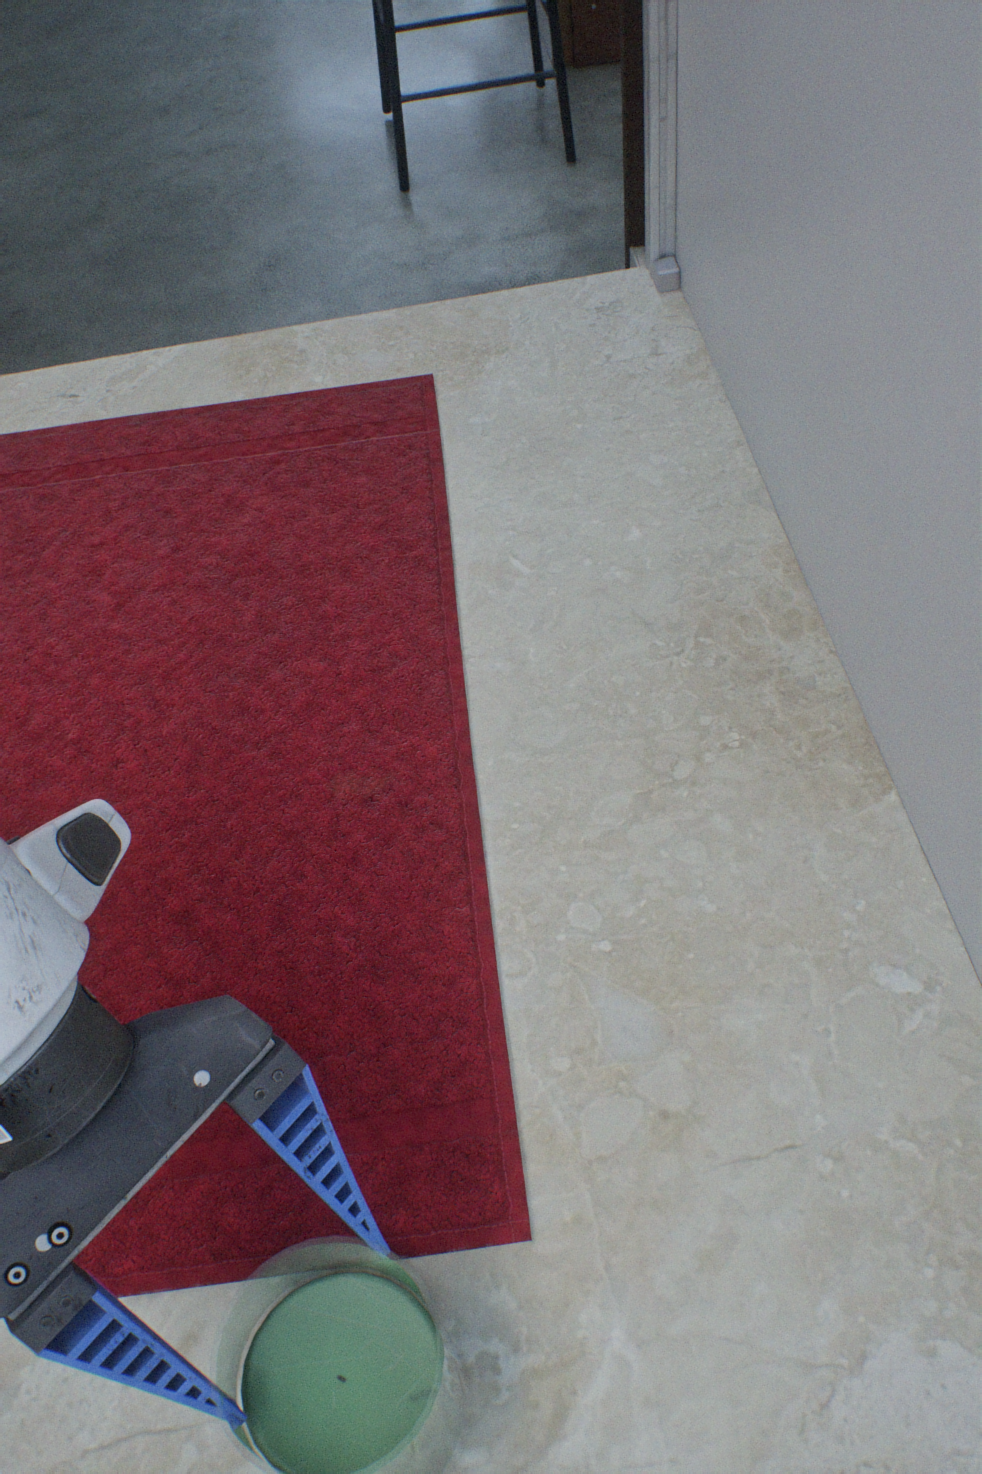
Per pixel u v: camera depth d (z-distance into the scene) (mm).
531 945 670
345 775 745
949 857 647
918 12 505
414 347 1005
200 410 972
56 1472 533
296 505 895
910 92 530
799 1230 571
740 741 740
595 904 681
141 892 707
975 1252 558
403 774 741
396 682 786
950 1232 564
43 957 405
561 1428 530
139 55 3421
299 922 686
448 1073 626
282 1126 475
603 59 3116
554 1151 602
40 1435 543
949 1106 599
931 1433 515
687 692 766
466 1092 619
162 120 3162
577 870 695
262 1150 611
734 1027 632
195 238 2796
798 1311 550
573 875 694
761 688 762
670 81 913
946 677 608
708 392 938
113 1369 447
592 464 901
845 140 614
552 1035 638
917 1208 572
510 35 3277
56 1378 558
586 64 3121
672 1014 639
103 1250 588
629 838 705
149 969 677
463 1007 647
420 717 767
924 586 616
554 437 923
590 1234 578
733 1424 525
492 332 1008
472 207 2772
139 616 841
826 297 683
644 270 1041
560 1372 543
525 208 2750
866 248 614
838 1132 596
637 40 1520
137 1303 576
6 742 784
